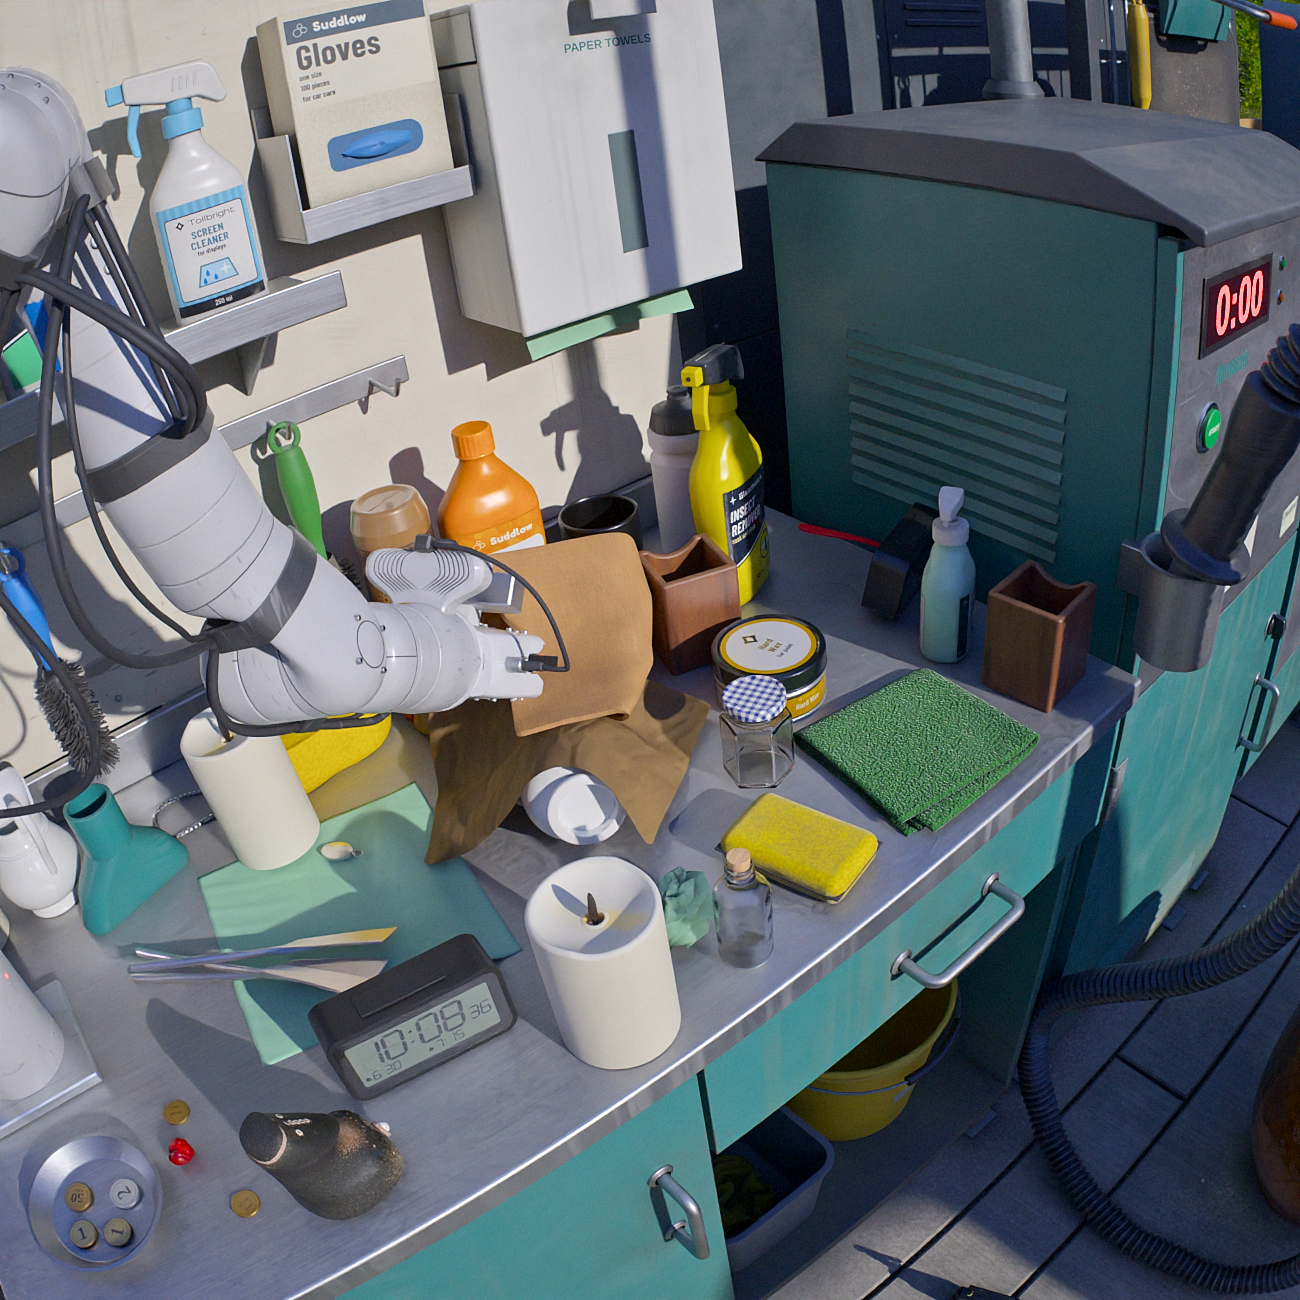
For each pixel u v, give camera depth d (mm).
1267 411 666
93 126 691
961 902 854
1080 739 855
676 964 714
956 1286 1187
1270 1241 1100
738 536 1042
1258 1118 1121
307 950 753
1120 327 813
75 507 817
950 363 990
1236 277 816
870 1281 1221
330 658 509
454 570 689
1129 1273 1134
